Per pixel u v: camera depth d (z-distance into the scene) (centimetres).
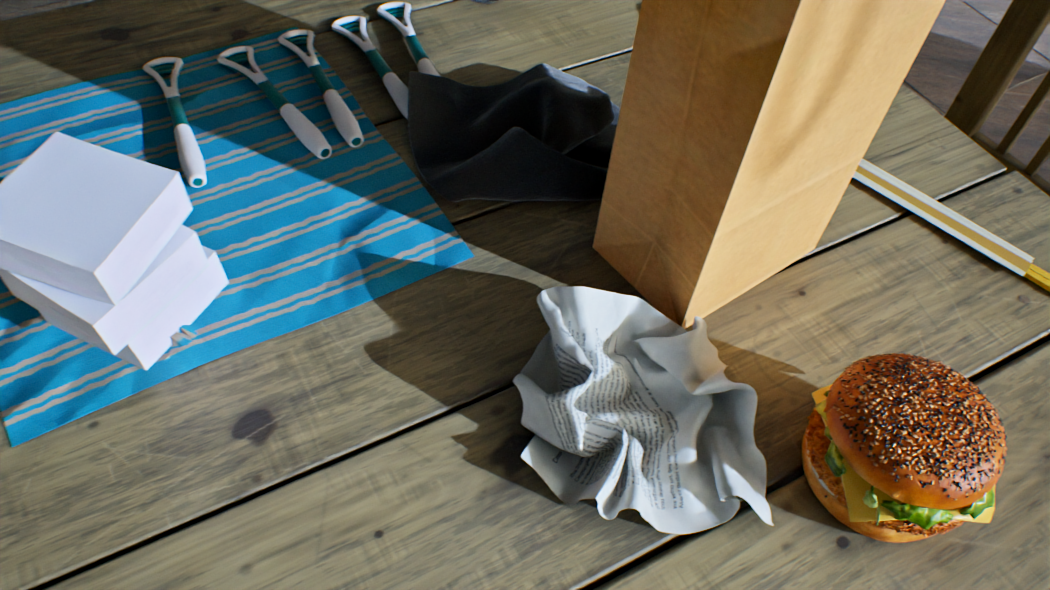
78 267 49.0
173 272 55.5
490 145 72.8
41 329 58.8
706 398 56.7
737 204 52.7
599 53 82.9
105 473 52.6
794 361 61.1
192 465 53.3
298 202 67.8
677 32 48.3
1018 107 209.0
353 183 69.5
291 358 58.7
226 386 57.0
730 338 62.1
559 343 54.5
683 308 60.4
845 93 51.5
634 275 64.0
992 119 205.3
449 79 75.2
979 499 48.7
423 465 54.2
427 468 54.1
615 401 57.8
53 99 73.7
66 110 72.9
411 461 54.3
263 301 61.5
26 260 50.4
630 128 56.2
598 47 83.5
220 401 56.2
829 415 50.6
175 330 58.4
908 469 46.9
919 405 48.8
